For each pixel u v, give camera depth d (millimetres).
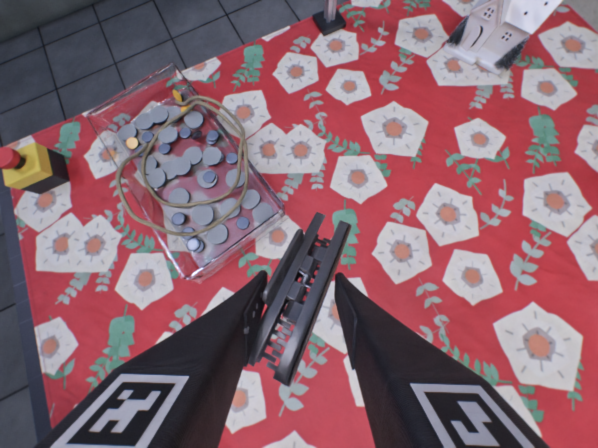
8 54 1667
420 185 425
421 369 55
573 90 456
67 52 1646
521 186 416
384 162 439
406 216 413
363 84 481
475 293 378
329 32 511
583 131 435
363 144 450
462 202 414
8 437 1102
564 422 333
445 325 369
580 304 367
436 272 389
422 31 506
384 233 408
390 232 408
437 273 388
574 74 464
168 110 477
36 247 431
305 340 104
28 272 421
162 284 405
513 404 341
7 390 1150
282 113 474
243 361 84
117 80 1567
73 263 421
